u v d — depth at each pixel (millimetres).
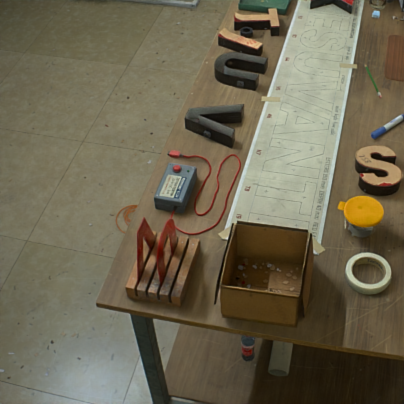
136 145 3015
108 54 3517
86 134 3049
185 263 1519
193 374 1984
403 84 2129
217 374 1990
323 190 1762
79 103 3209
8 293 2385
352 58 2208
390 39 2308
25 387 2116
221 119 1927
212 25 3770
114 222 2677
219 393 1944
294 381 1989
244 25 2288
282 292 1522
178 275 1493
